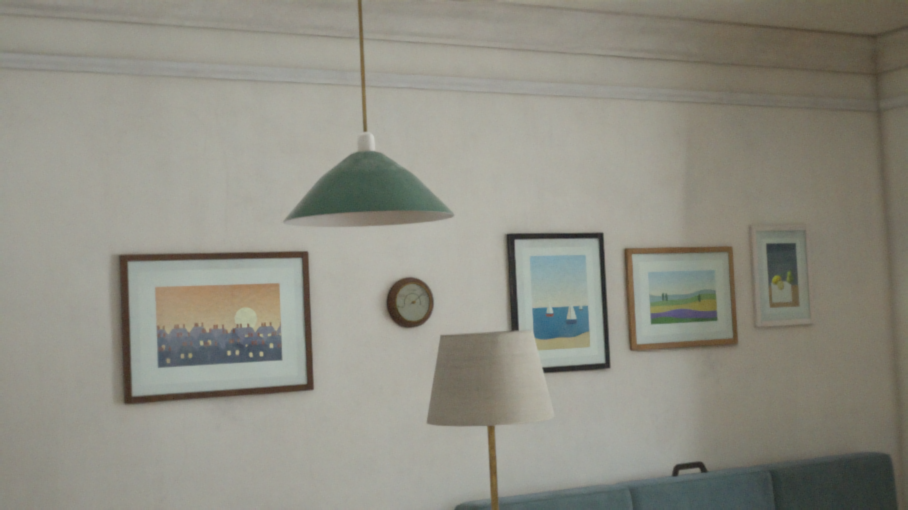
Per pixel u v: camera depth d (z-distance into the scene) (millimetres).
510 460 4180
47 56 3544
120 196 3634
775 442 4722
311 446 3855
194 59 3767
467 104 4198
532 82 4300
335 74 3958
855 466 4620
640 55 4536
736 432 4638
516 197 4263
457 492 4079
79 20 3614
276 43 3893
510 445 4184
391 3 3981
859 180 5021
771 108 4829
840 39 4883
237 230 3792
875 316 5010
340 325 3928
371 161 2587
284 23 3883
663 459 4474
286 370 3820
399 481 3985
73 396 3533
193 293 3701
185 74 3741
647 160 4533
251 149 3831
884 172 5077
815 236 4889
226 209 3781
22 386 3471
